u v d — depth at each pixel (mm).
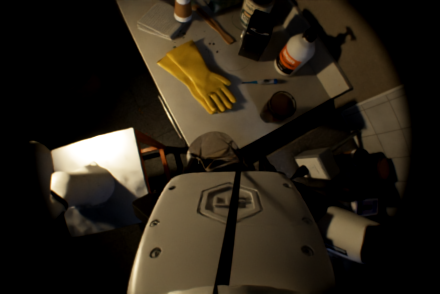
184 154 1423
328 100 680
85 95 1311
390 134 483
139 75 1469
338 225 451
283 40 656
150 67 568
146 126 1415
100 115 1375
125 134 665
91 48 1222
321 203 127
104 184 577
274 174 133
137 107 1427
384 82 438
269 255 66
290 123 1013
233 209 86
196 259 65
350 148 626
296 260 63
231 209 86
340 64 551
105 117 1379
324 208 126
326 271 58
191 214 92
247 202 101
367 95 513
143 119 1420
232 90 594
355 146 630
